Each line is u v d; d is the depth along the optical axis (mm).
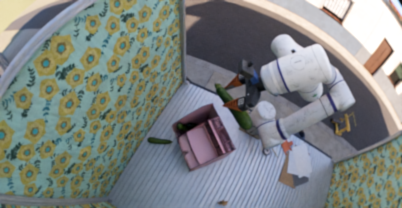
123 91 734
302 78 286
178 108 1364
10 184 266
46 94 351
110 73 589
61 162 515
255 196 1036
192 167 968
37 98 323
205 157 949
